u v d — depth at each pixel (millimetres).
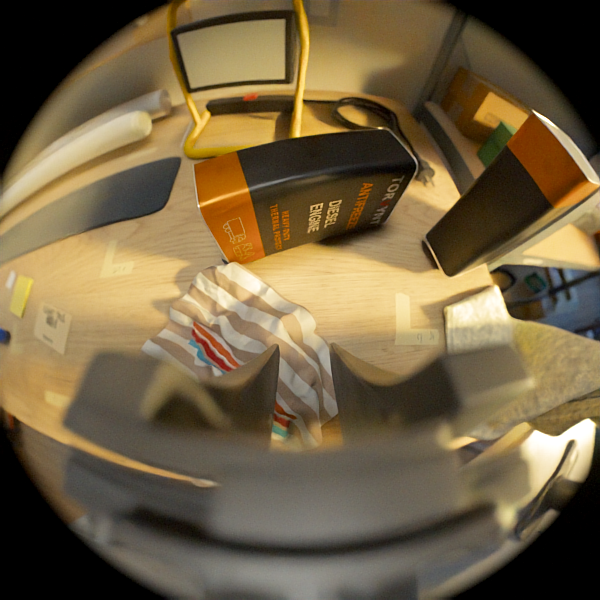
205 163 152
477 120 290
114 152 301
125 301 224
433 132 372
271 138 308
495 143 265
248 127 316
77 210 244
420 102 373
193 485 846
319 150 161
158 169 272
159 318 223
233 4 158
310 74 347
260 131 313
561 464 153
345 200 190
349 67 327
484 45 182
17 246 221
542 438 175
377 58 297
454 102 323
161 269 238
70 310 213
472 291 255
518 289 678
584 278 483
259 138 307
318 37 255
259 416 83
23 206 264
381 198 204
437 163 322
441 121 346
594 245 325
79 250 239
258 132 312
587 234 326
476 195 154
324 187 164
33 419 155
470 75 239
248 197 149
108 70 193
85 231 248
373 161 162
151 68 243
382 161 163
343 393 101
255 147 159
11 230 232
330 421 206
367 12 188
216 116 327
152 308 225
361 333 232
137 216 254
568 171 65
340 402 109
